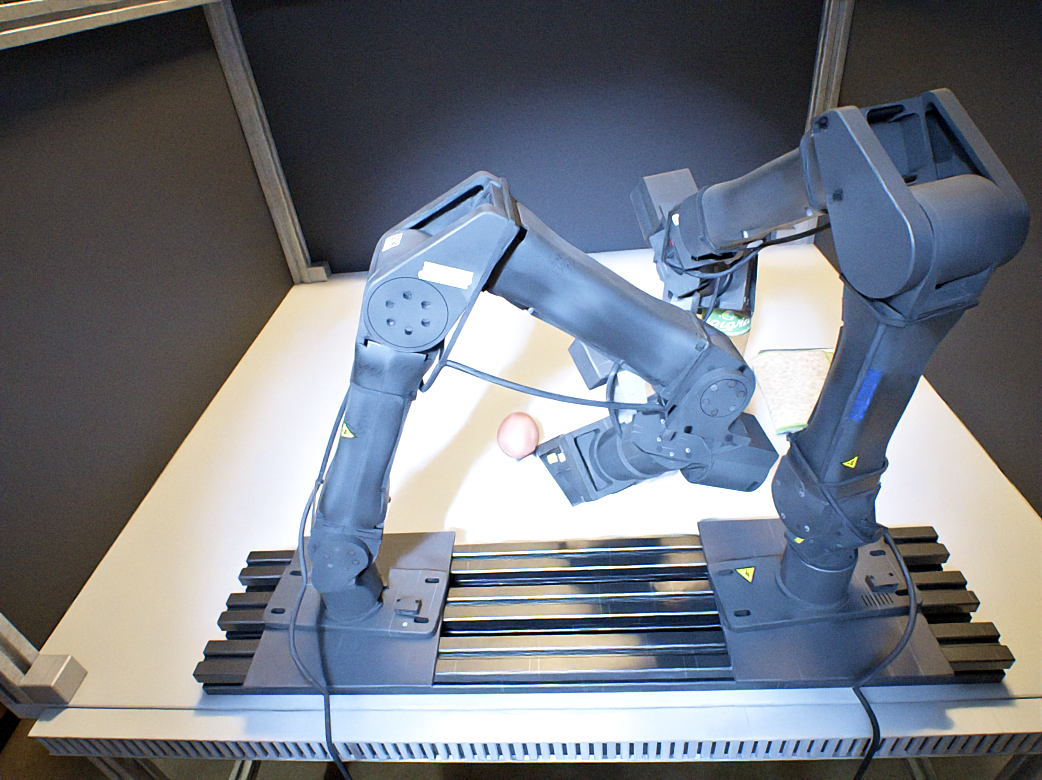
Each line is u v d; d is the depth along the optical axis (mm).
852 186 380
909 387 445
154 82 974
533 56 1179
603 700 596
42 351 739
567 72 1192
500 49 1174
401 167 1314
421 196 1350
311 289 1413
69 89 799
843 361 451
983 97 757
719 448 529
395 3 1136
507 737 581
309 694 629
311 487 883
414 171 1318
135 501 882
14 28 682
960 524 712
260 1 1142
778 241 577
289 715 619
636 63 1177
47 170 759
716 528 690
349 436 500
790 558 582
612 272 474
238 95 1205
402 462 905
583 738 573
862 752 572
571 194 1332
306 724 610
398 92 1227
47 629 720
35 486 717
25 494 703
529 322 1189
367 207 1369
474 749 599
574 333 466
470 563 695
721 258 647
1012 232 363
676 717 579
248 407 1060
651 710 586
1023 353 719
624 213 1351
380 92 1228
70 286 787
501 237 394
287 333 1258
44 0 715
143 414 910
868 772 1136
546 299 442
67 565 756
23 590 692
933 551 641
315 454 941
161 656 685
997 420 772
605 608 631
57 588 738
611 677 583
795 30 1131
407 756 608
